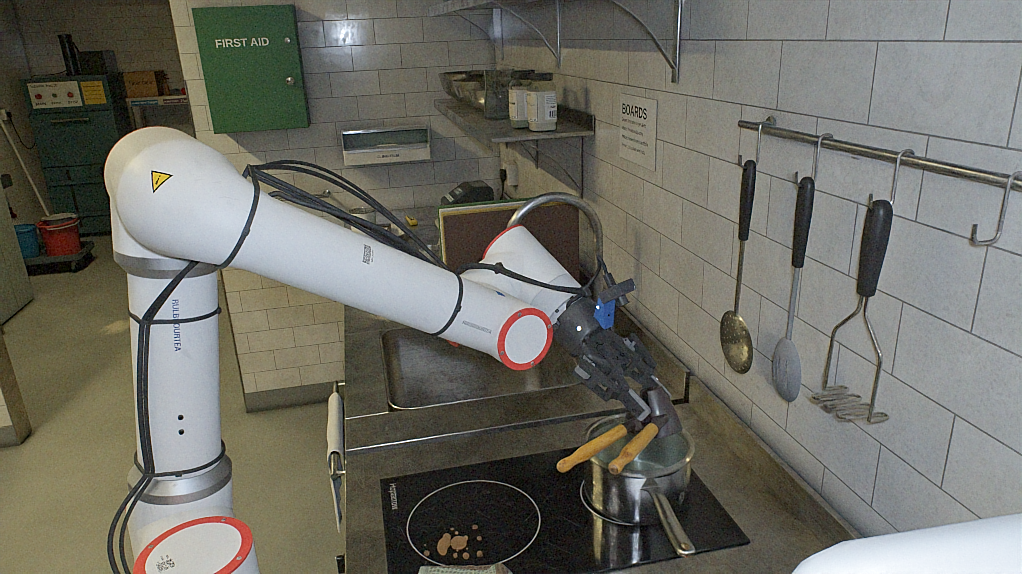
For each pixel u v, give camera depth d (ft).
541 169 8.103
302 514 8.422
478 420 4.608
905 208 2.737
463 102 9.163
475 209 6.353
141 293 2.463
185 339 2.531
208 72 8.731
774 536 3.457
